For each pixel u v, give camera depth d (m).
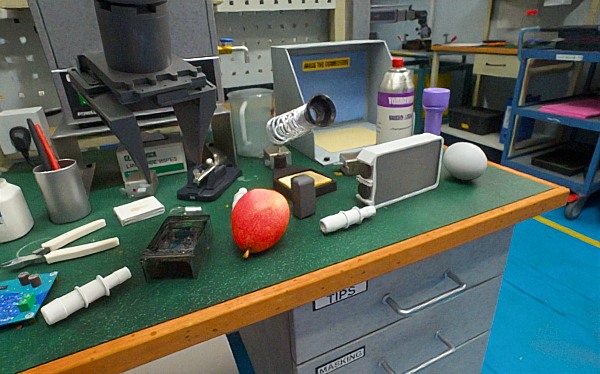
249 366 1.180
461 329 0.642
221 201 0.580
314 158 0.728
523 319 1.311
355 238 0.463
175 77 0.312
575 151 2.204
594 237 1.768
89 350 0.317
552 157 2.228
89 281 0.406
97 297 0.368
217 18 0.904
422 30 2.865
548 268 1.567
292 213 0.532
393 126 0.646
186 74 0.325
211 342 1.104
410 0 3.671
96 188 0.652
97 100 0.305
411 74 2.954
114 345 0.321
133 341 0.324
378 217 0.510
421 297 0.552
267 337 0.615
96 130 0.575
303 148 0.768
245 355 1.220
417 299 0.549
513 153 2.378
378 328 0.532
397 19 2.650
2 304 0.363
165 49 0.309
